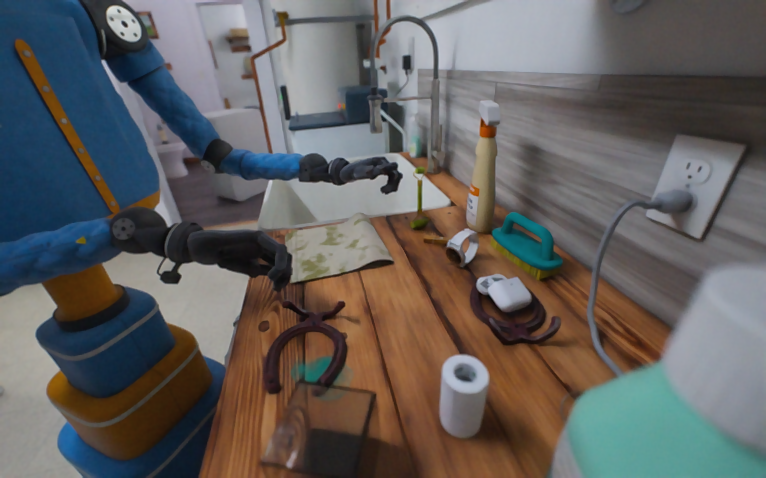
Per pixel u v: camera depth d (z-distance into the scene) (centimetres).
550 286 53.6
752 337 11.9
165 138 426.3
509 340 43.1
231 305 193.2
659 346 41.8
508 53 72.8
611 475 18.4
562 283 54.1
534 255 56.2
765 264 34.4
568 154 58.5
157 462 75.5
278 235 75.4
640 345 42.1
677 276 43.0
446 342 44.5
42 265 44.7
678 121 40.3
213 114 312.6
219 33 634.0
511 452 31.7
